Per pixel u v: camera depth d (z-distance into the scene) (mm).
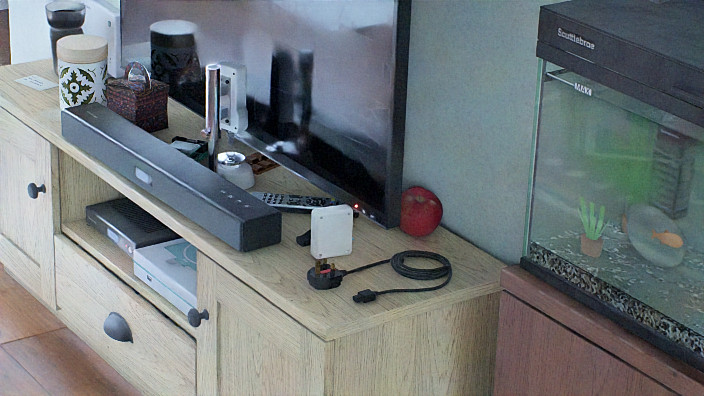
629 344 2106
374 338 2703
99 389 3384
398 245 2924
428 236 2963
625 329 2140
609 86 2074
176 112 3489
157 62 3423
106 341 3346
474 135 2930
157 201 3062
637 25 2088
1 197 3680
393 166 2806
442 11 2935
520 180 2849
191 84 3322
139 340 3216
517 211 2873
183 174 3022
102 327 3349
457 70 2933
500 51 2824
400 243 2932
